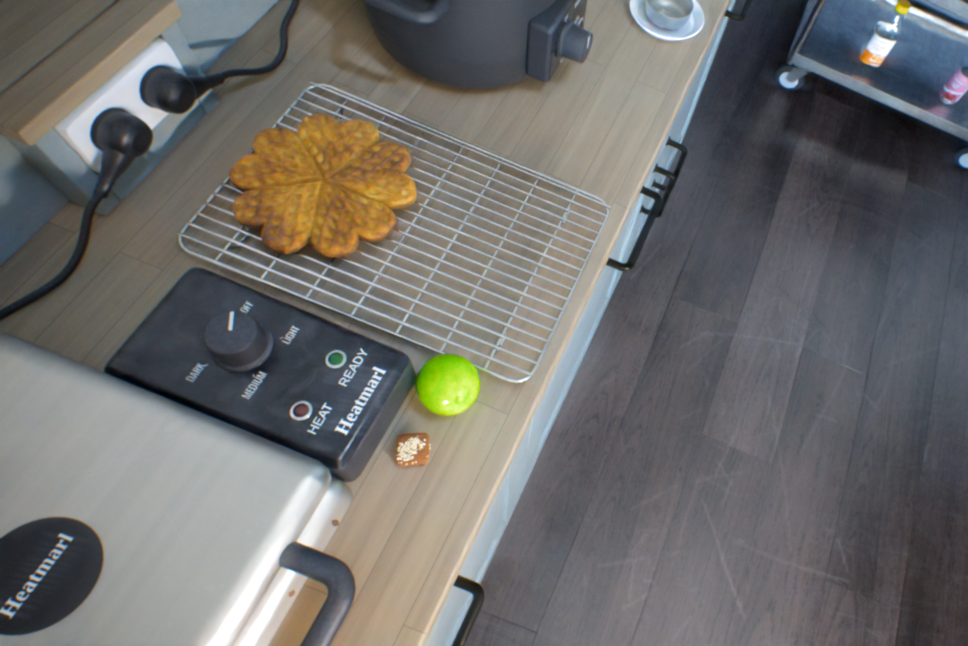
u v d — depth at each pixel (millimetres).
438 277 658
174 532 413
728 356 1701
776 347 1745
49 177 572
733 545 1493
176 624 393
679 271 1782
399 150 674
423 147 721
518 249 691
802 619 1455
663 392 1618
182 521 417
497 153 739
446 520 562
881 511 1608
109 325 571
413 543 549
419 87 755
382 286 623
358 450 512
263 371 514
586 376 1592
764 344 1741
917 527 1610
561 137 768
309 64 735
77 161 559
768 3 2363
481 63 713
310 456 498
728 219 1896
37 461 414
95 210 606
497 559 1373
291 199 625
